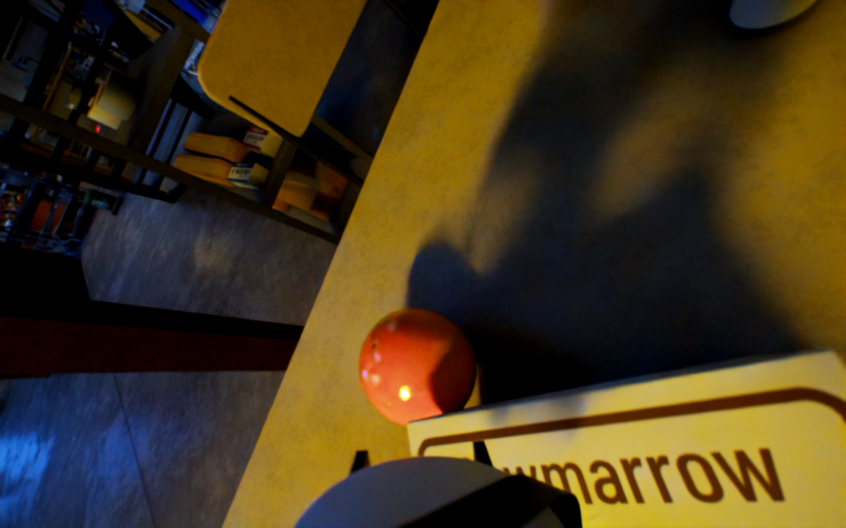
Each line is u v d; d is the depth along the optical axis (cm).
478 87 30.6
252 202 107.7
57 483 322.6
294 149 113.4
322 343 34.2
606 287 20.1
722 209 17.8
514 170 26.0
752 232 16.8
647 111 21.3
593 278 20.6
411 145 34.1
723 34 19.9
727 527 9.0
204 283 238.1
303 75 62.6
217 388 188.1
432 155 31.9
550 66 26.6
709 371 10.0
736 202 17.5
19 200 768.1
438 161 31.2
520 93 27.6
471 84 31.3
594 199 21.8
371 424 27.8
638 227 19.9
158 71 87.4
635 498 10.2
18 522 371.6
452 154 30.4
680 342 17.3
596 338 19.7
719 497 9.2
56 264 534.6
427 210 30.4
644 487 10.2
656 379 10.7
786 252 15.9
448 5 36.5
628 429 10.7
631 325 18.8
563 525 7.7
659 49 21.9
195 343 63.7
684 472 9.7
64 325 49.0
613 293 19.8
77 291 467.8
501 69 29.5
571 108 24.5
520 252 23.9
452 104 32.1
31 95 180.0
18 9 113.9
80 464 296.4
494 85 29.5
